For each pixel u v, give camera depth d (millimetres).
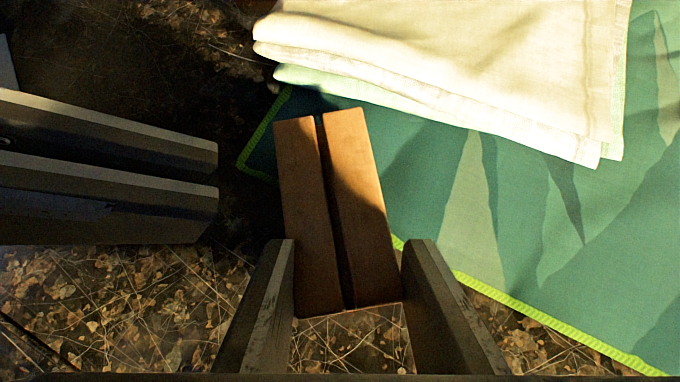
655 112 139
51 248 136
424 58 128
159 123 153
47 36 174
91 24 175
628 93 143
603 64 141
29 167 64
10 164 63
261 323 70
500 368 59
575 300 118
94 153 76
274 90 155
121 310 126
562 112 129
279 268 91
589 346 113
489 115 130
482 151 138
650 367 110
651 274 119
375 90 141
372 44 127
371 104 149
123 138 78
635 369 110
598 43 145
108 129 77
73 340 124
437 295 78
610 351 112
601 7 151
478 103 131
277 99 152
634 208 127
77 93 161
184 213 81
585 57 142
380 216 112
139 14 176
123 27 173
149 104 157
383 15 148
